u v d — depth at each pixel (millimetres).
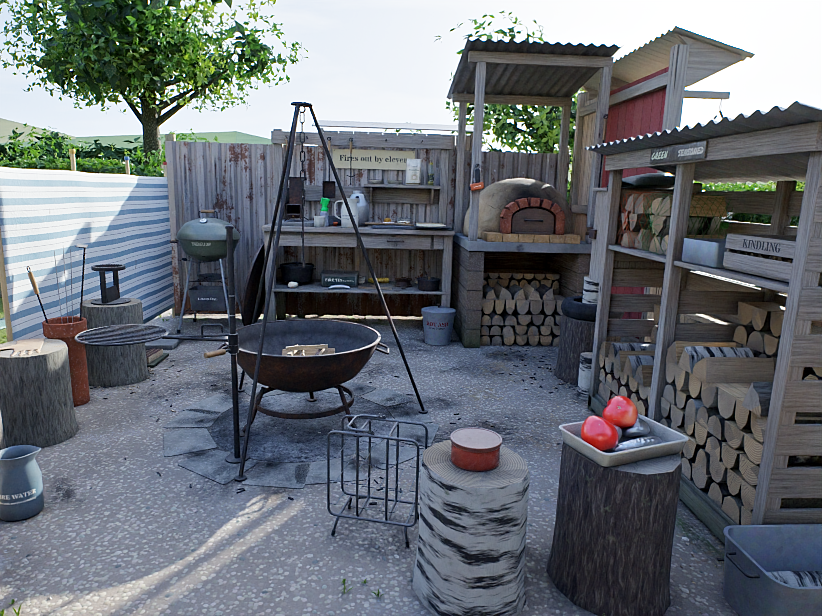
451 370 3811
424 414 3031
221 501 2144
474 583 1534
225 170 4960
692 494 2127
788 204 2285
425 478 1606
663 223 2489
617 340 3562
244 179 4959
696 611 1640
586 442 1630
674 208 2290
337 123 5133
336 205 5043
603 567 1596
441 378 3641
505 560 1546
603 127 4065
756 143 1759
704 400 2102
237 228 5053
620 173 2901
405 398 3258
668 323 2358
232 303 2333
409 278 4851
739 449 1925
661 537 1568
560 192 5025
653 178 2929
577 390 3380
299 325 3137
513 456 1671
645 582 1582
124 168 9431
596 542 1600
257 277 4760
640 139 2376
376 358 4037
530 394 3393
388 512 2102
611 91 4350
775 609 1485
